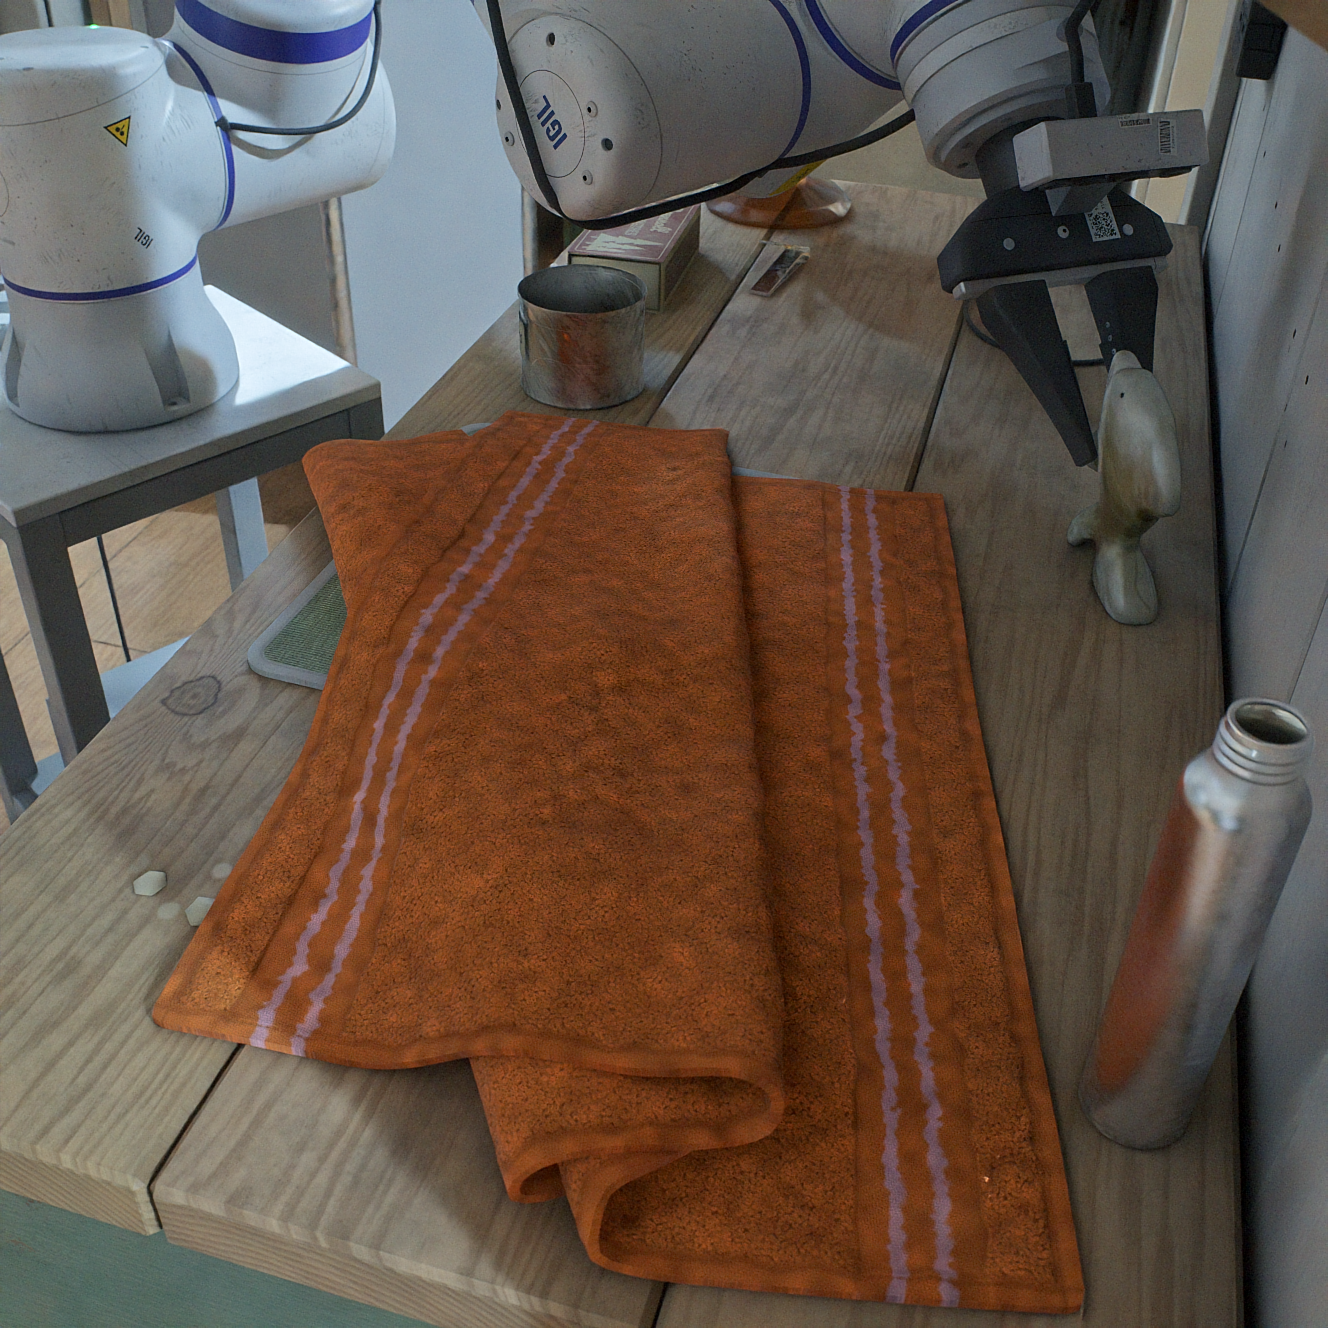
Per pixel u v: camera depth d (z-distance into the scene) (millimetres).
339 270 2074
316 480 725
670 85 690
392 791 538
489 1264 409
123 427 1185
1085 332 956
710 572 664
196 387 1207
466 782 527
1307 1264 377
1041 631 673
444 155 2130
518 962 458
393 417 2281
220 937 498
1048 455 813
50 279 1126
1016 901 532
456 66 2075
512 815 512
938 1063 466
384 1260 411
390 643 596
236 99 1148
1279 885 381
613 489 739
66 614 1157
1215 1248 419
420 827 519
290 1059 465
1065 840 559
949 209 1144
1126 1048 426
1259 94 967
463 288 2271
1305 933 450
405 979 480
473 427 813
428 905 494
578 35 673
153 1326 505
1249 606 654
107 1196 434
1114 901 533
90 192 1091
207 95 1135
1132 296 705
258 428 1208
